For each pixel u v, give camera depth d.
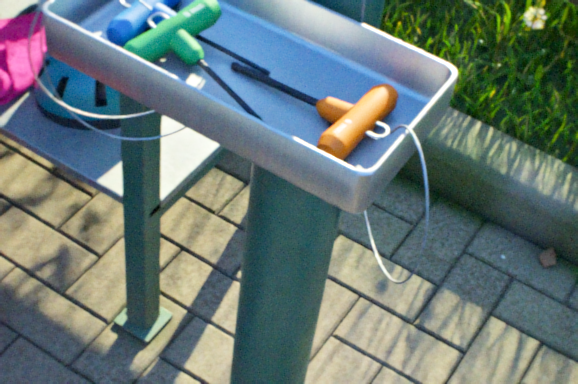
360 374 1.574
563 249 1.778
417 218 1.816
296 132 0.756
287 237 1.028
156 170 1.341
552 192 1.753
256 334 1.168
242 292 1.149
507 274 1.750
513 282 1.734
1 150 1.826
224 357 1.569
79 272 1.655
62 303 1.608
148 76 0.736
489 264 1.760
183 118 0.744
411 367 1.592
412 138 0.725
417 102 0.794
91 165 1.431
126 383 1.519
